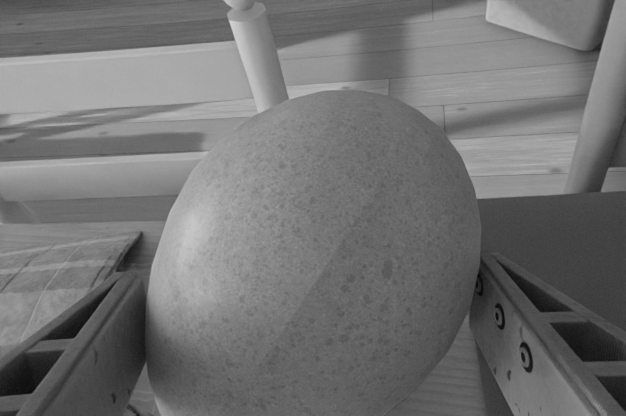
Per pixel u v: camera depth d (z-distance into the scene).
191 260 0.085
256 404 0.084
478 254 0.094
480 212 0.428
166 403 0.095
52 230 0.508
